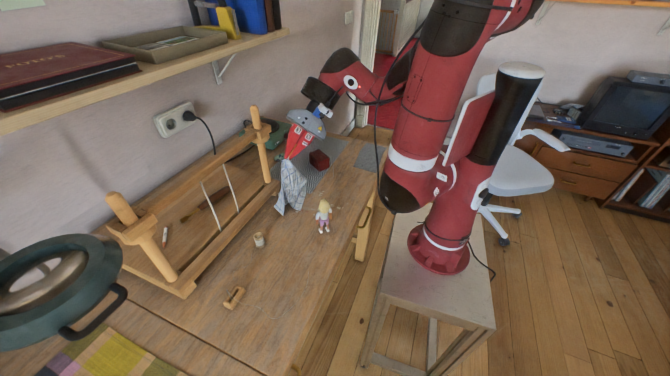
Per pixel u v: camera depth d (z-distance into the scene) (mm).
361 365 1249
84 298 341
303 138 771
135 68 575
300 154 1122
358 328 1400
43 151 643
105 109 737
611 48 1913
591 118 1840
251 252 746
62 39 621
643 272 1723
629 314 1511
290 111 739
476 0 360
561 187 2178
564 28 1942
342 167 1065
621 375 1284
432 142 501
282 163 781
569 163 2046
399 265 857
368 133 2988
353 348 1328
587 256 1802
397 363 1167
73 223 741
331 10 1816
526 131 1841
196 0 896
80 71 492
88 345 560
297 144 773
